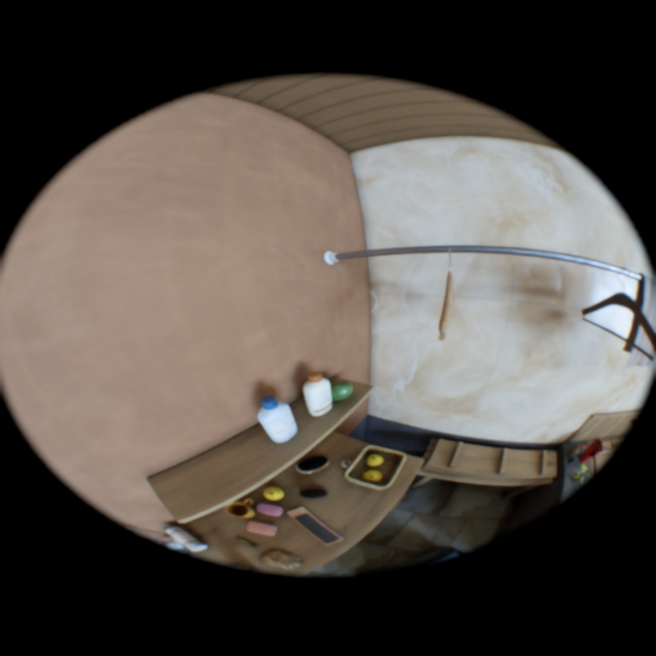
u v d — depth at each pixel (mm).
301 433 376
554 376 411
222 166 213
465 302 606
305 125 281
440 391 777
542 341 441
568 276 303
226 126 129
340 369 713
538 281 399
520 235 374
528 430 484
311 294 518
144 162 90
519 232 371
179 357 267
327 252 530
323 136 374
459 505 373
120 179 83
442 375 752
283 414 333
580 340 315
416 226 595
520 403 527
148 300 215
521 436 508
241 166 243
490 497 327
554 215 228
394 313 798
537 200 241
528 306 454
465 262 551
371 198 632
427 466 621
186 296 266
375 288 807
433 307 689
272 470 253
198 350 295
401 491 345
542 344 443
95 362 147
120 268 167
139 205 145
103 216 106
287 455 301
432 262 625
